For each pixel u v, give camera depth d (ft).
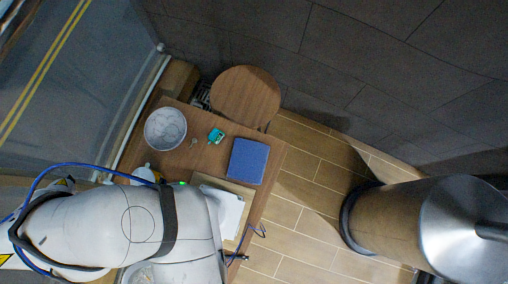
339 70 3.061
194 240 0.837
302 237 4.638
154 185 0.753
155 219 0.697
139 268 2.711
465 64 1.971
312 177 4.822
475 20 1.637
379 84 2.919
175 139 2.520
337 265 4.533
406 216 2.574
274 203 4.750
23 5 1.710
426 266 2.286
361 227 3.850
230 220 2.127
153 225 0.685
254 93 3.543
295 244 4.618
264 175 2.465
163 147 2.428
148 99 4.427
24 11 1.719
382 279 4.452
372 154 4.883
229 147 2.513
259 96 3.535
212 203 1.588
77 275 0.827
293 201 4.752
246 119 3.481
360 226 3.889
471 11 1.596
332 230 4.650
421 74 2.345
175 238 0.754
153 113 2.370
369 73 2.816
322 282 4.481
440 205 2.258
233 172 2.384
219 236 1.536
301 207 4.732
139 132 4.400
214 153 2.505
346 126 4.574
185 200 0.847
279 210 4.728
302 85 3.863
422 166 4.560
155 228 0.689
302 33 2.679
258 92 3.546
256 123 3.471
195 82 5.001
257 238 4.646
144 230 0.656
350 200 4.562
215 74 4.732
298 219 4.695
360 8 1.953
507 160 3.074
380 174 4.814
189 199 0.866
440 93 2.452
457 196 2.245
